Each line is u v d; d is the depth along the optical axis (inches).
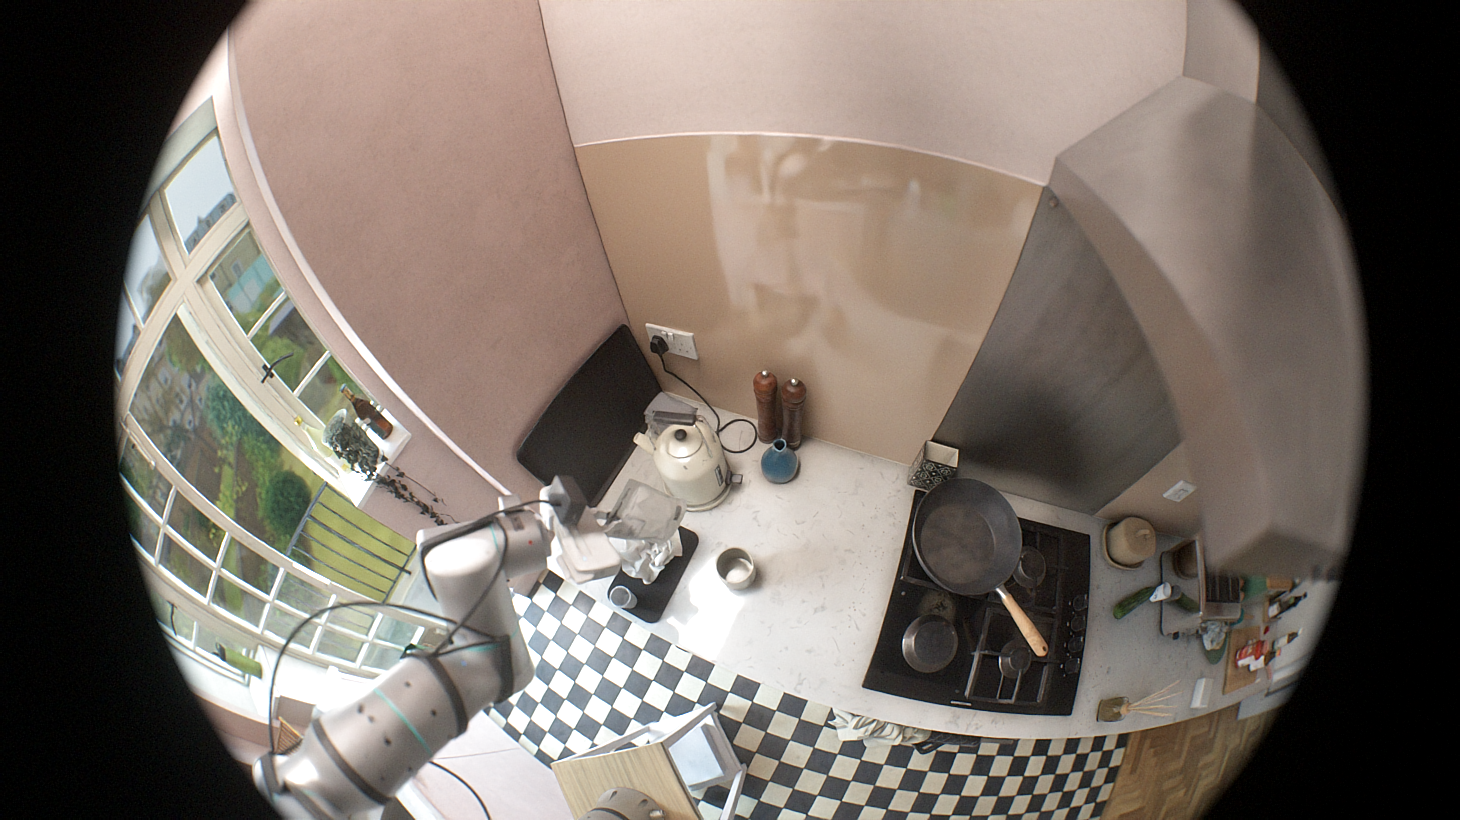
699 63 16.60
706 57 16.19
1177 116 4.94
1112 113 8.81
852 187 19.35
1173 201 5.29
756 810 34.57
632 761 21.02
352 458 27.03
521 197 21.67
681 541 33.81
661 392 40.52
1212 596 12.45
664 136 21.11
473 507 47.25
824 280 25.20
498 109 16.80
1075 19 6.44
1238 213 2.79
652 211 26.39
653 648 54.99
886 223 20.13
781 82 16.18
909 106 14.57
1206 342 3.76
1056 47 8.24
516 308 24.62
